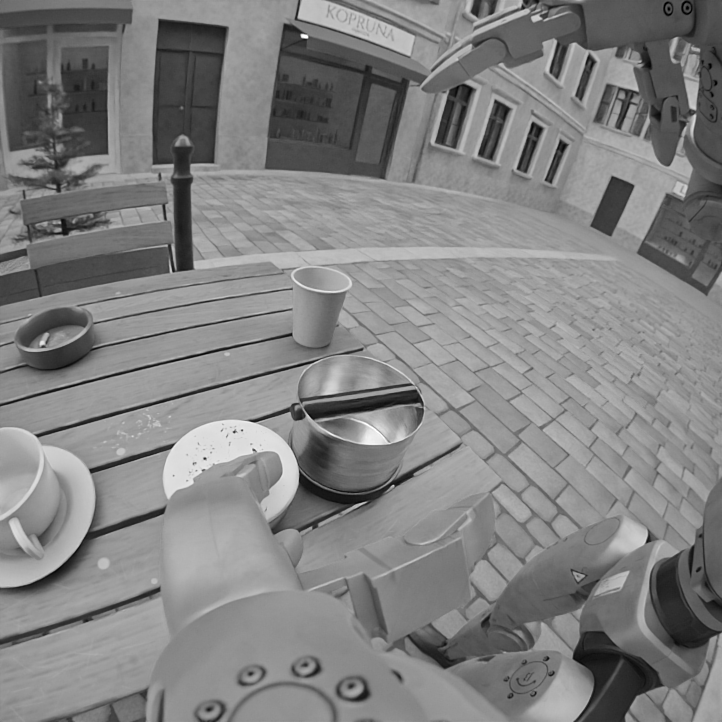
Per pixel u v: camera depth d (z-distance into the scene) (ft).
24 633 0.528
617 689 0.618
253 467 0.577
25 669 0.466
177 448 0.802
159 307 1.640
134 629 0.626
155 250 4.584
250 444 0.852
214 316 1.660
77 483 0.827
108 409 1.101
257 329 1.637
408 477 1.195
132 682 0.535
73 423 1.025
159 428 1.093
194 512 0.335
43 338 1.226
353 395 0.962
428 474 1.162
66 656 0.526
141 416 1.113
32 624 0.547
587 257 19.339
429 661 2.461
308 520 0.957
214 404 1.227
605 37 0.357
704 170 0.567
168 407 1.170
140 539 0.800
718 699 1.877
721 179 0.542
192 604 0.232
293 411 0.903
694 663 0.541
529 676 0.774
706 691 1.991
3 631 0.505
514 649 1.634
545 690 0.683
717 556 0.509
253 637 0.166
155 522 0.848
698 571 0.609
